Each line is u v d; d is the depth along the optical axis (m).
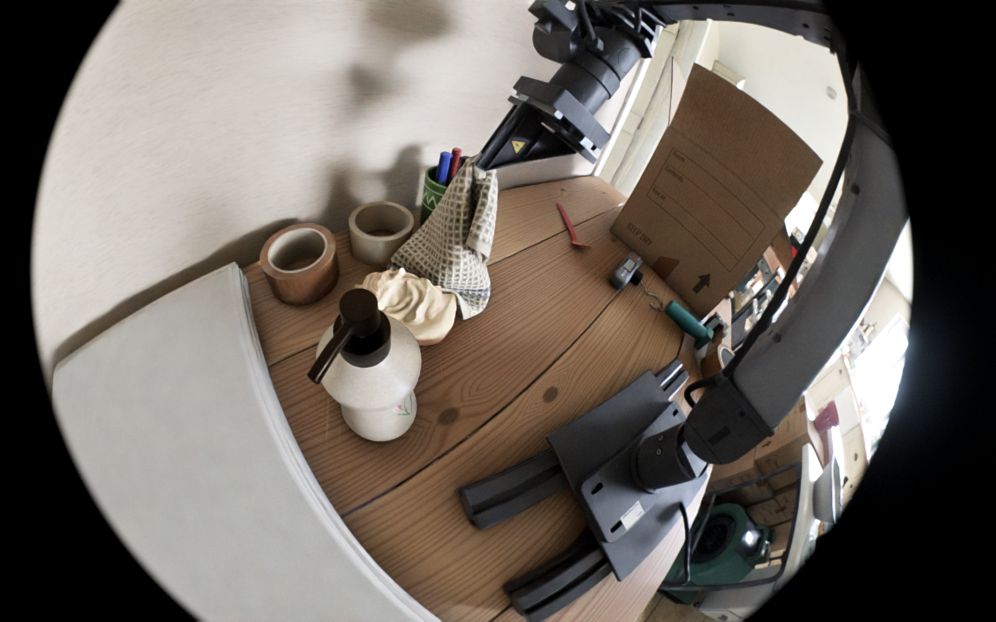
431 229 0.342
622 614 0.080
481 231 0.266
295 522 0.111
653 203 0.502
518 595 0.101
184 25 0.066
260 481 0.123
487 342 0.320
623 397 0.249
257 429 0.152
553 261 0.466
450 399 0.260
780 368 0.077
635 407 0.241
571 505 0.193
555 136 0.241
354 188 0.380
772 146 0.228
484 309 0.355
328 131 0.288
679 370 0.308
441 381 0.272
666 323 0.428
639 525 0.142
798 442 0.317
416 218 0.458
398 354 0.145
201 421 0.129
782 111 1.049
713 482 0.643
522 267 0.434
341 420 0.213
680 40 0.891
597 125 0.193
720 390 0.117
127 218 0.123
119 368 0.095
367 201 0.414
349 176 0.359
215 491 0.094
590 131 0.197
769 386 0.081
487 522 0.148
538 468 0.189
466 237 0.291
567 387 0.298
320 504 0.131
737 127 0.278
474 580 0.127
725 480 0.588
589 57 0.172
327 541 0.110
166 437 0.096
